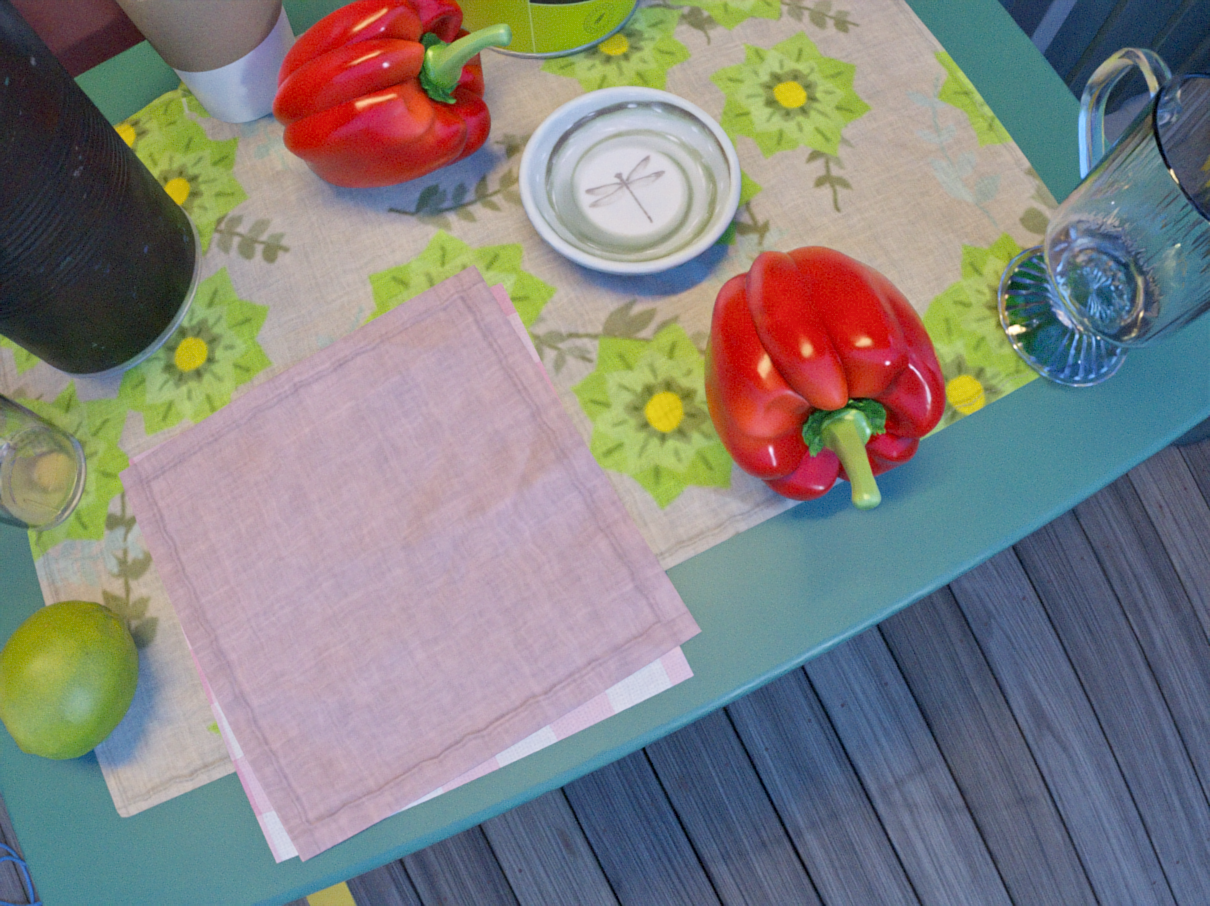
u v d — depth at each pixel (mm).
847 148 387
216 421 348
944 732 1310
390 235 373
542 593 332
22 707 265
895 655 1347
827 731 1313
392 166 337
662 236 363
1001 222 378
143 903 299
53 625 279
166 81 401
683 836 1272
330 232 374
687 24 405
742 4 410
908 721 1316
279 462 343
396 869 1252
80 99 266
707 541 339
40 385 355
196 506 339
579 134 373
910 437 296
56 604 291
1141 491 1414
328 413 350
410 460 345
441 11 332
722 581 336
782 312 281
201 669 323
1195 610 1361
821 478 312
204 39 323
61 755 279
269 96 381
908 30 408
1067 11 697
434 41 340
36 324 296
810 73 398
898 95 396
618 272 345
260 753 314
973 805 1277
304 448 345
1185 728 1301
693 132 369
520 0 360
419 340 358
